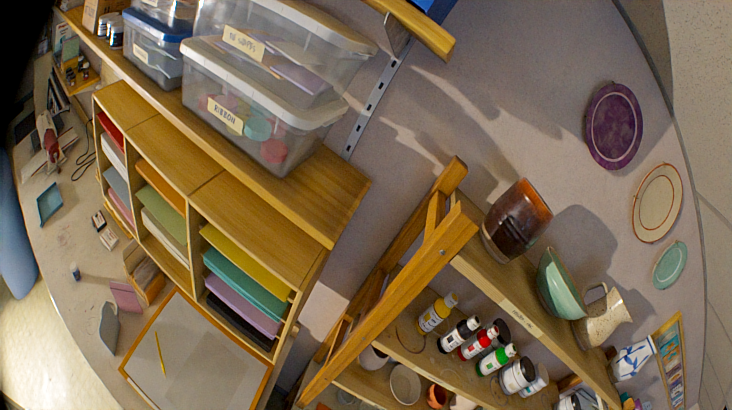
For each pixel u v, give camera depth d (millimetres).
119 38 187
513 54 379
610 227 527
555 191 517
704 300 544
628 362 583
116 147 299
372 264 735
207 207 334
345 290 817
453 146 512
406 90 460
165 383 509
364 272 758
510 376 653
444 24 372
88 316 377
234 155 343
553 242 591
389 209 625
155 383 482
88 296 398
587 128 398
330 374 634
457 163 484
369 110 483
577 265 613
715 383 558
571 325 574
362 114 490
